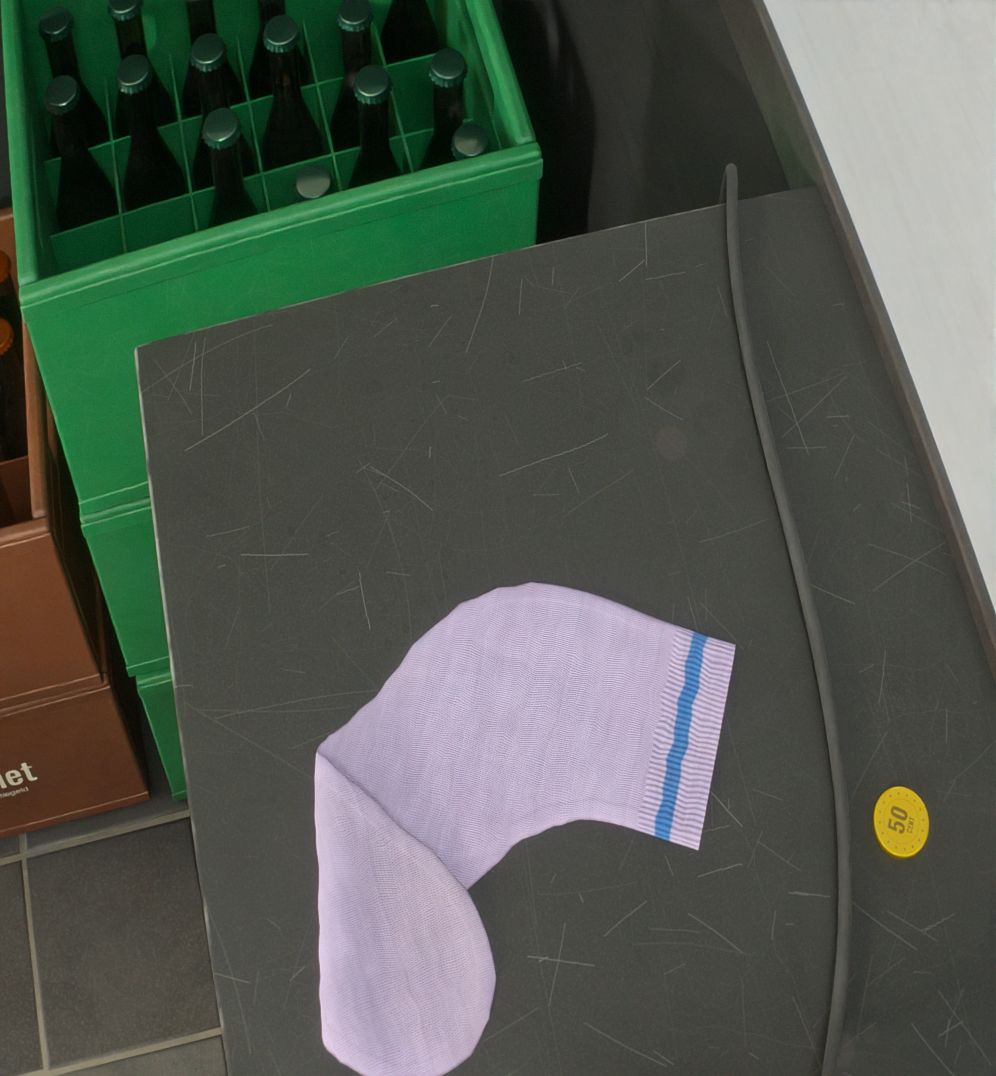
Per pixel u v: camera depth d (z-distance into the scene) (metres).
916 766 0.597
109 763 1.563
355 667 0.608
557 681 0.606
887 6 0.618
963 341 0.606
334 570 0.626
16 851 1.628
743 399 0.666
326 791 0.572
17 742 1.479
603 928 0.567
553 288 0.688
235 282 1.083
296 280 1.103
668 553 0.633
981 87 0.550
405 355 0.670
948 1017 0.554
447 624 0.615
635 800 0.586
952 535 0.634
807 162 0.727
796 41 0.726
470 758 0.591
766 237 0.705
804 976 0.560
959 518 0.633
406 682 0.603
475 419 0.658
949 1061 0.547
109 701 1.471
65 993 1.564
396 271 1.131
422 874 0.566
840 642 0.619
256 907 0.566
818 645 0.611
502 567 0.628
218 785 0.585
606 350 0.675
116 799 1.626
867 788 0.592
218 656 0.608
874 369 0.676
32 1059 1.533
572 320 0.681
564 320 0.681
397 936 0.558
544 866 0.576
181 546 0.628
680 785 0.589
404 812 0.581
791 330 0.683
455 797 0.584
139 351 0.668
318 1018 0.549
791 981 0.559
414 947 0.557
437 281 0.688
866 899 0.573
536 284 0.689
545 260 0.694
